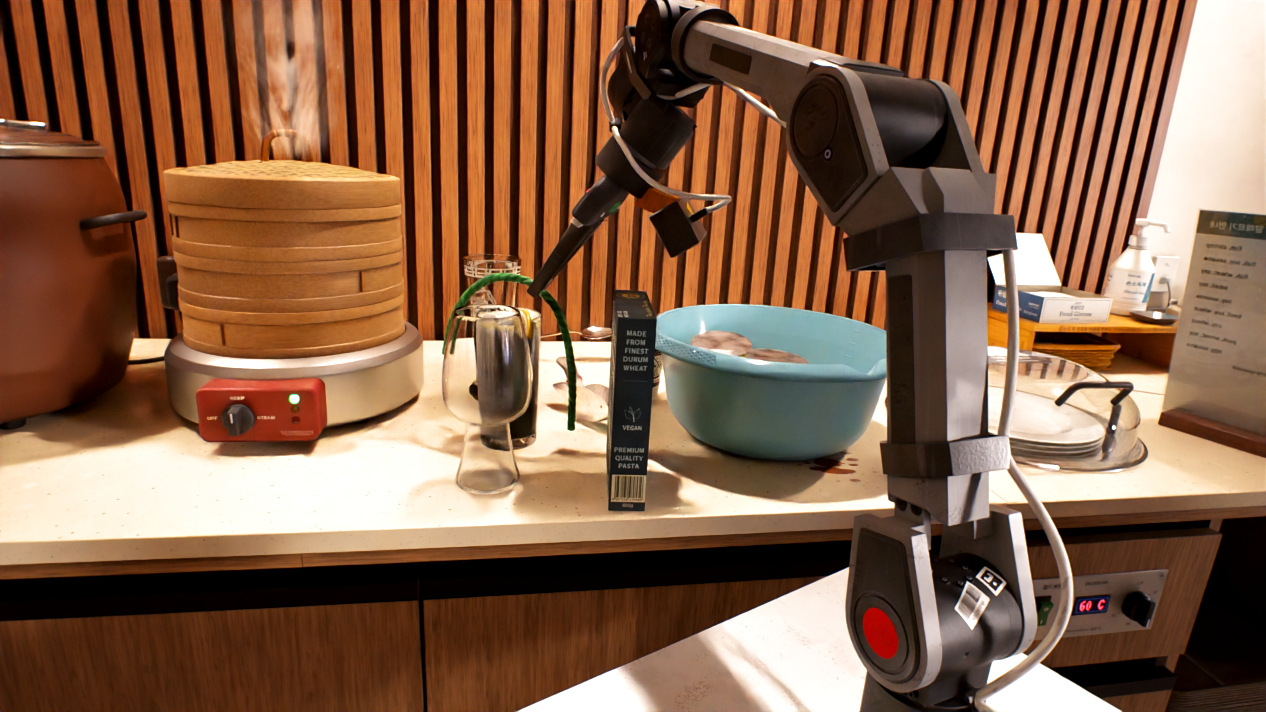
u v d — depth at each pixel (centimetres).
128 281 83.8
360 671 67.0
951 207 35.0
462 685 69.4
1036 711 48.3
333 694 67.1
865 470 78.2
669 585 70.4
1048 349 121.8
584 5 111.0
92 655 61.7
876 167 35.6
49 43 99.6
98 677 62.4
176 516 60.6
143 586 62.0
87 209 76.0
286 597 63.4
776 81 45.5
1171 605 84.5
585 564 69.6
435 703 69.5
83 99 103.5
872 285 135.2
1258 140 140.1
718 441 77.8
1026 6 123.9
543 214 120.0
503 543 63.2
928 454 35.5
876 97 37.5
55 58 100.2
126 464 69.5
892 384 37.5
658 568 69.6
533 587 67.7
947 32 122.7
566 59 114.2
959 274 35.3
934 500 35.8
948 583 36.6
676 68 59.8
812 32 118.6
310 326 76.8
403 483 69.1
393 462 73.6
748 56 48.4
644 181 66.4
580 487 70.4
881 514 69.8
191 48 102.9
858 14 119.0
